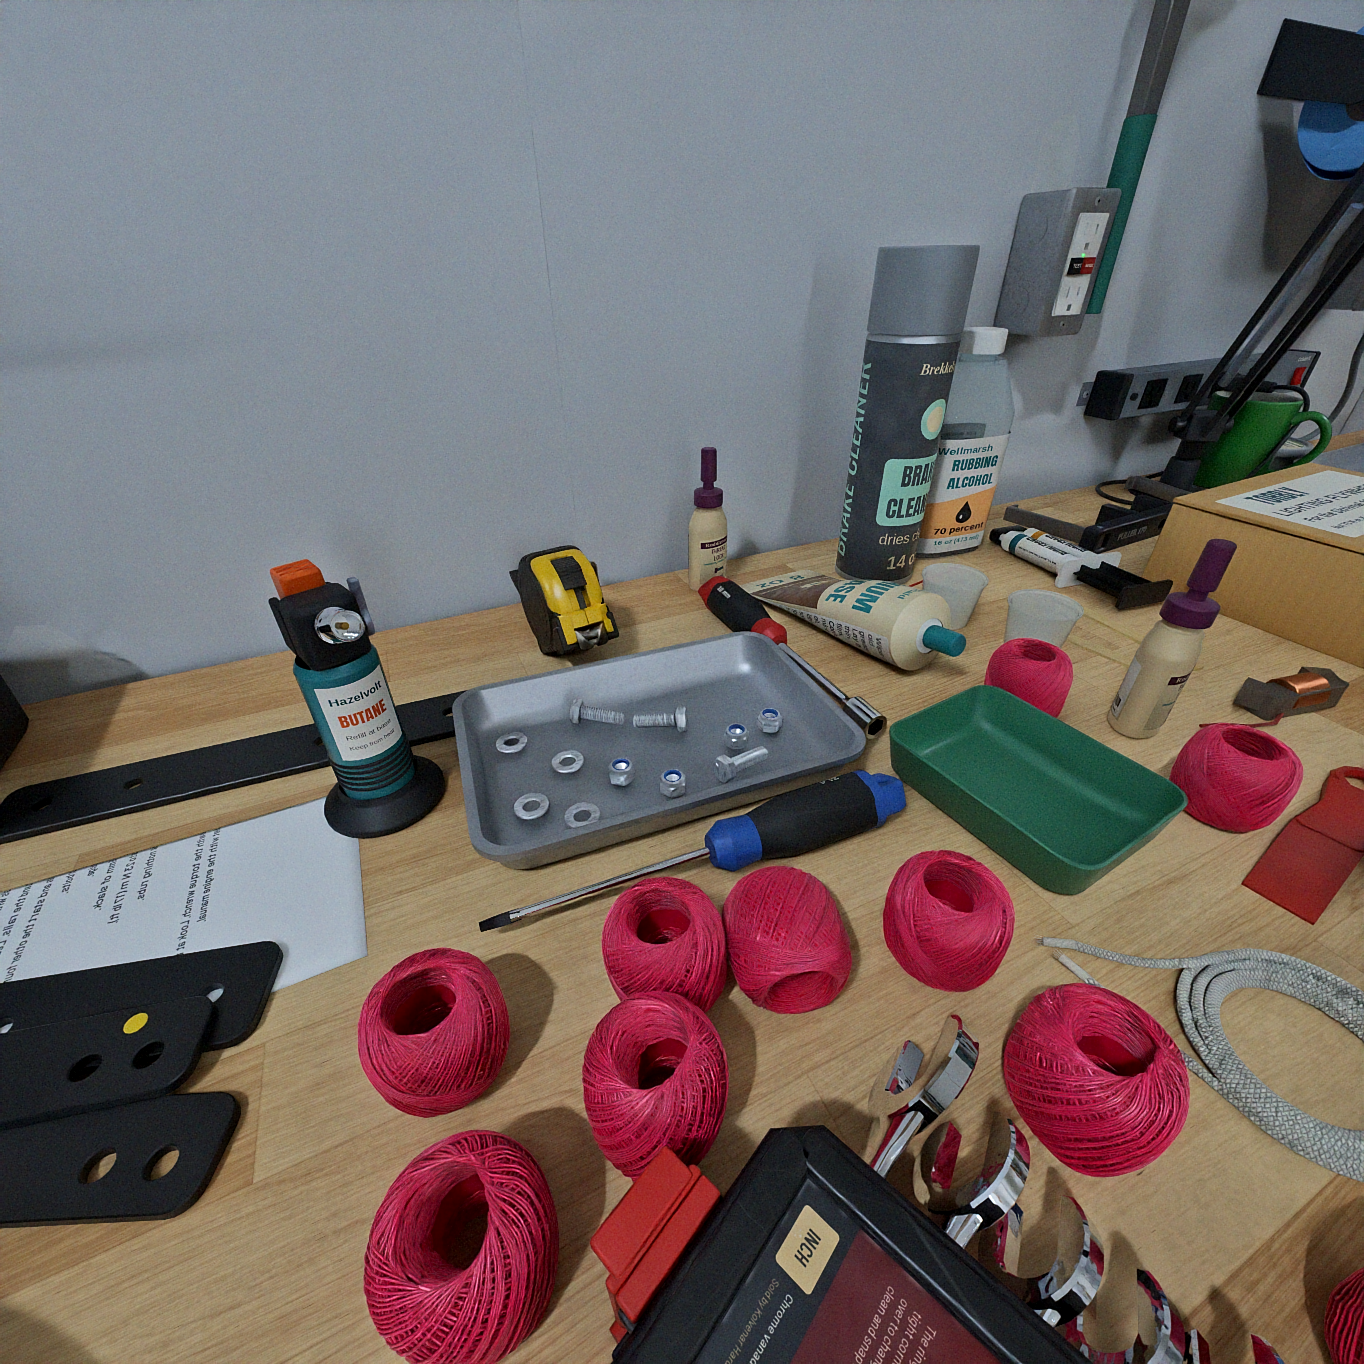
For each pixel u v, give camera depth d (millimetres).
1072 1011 187
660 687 396
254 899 272
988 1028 223
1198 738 296
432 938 255
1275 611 442
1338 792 307
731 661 410
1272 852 282
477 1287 138
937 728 344
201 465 391
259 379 382
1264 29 553
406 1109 190
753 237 461
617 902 221
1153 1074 171
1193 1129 196
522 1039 222
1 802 324
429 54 342
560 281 422
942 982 223
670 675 398
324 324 382
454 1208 170
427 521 465
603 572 547
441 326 408
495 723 366
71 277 328
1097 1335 159
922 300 407
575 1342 159
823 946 208
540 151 383
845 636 423
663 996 192
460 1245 176
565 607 386
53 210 314
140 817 314
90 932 259
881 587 406
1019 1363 124
